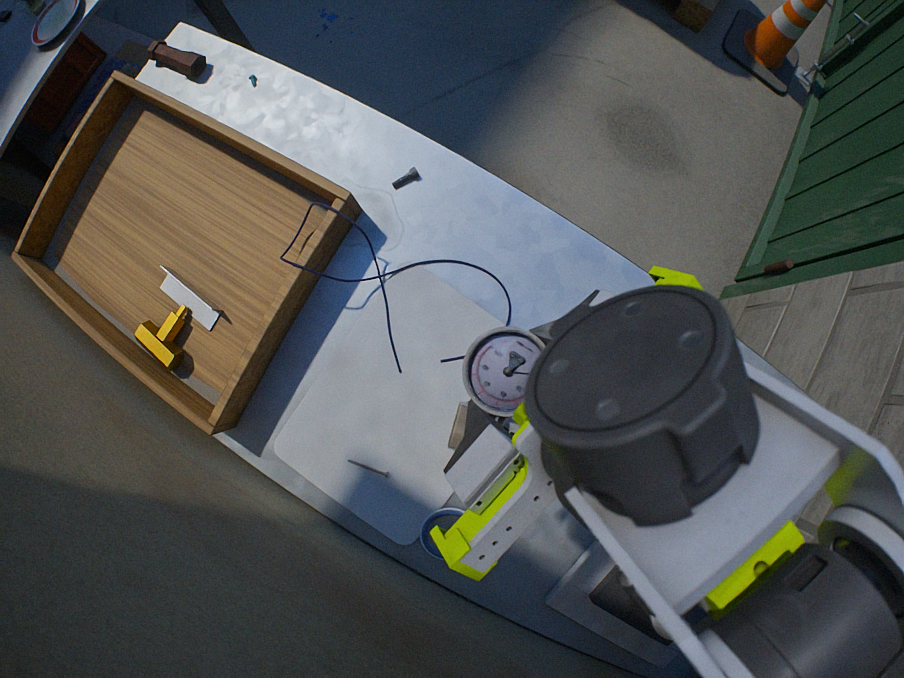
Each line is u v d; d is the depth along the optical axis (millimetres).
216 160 590
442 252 593
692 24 1341
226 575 362
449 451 583
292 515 544
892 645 82
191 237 587
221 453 573
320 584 440
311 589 423
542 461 237
